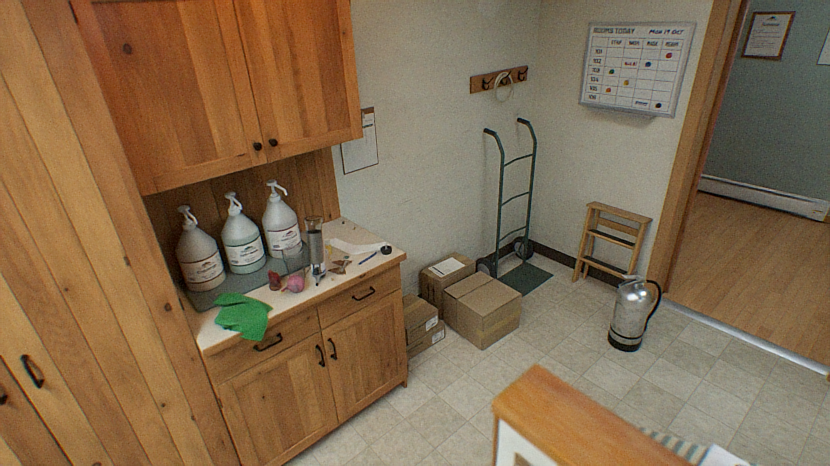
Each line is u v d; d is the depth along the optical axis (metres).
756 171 4.093
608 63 2.648
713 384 2.347
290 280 1.724
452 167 2.825
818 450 1.992
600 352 2.594
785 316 2.789
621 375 2.432
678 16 2.300
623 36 2.532
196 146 1.483
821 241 3.552
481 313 2.560
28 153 1.078
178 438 1.618
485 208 3.208
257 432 1.818
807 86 3.624
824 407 2.188
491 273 3.176
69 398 1.326
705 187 4.407
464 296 2.713
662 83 2.458
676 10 2.298
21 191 1.093
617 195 2.901
